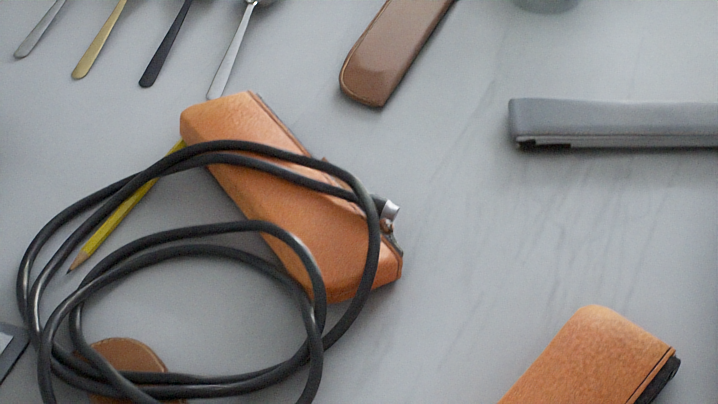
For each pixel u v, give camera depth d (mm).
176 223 787
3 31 954
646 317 724
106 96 889
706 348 705
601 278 748
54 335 692
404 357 702
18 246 772
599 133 833
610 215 791
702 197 803
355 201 759
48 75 909
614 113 846
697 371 692
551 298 736
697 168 826
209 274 752
